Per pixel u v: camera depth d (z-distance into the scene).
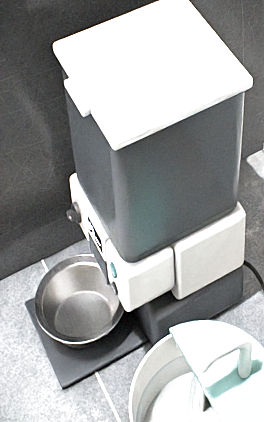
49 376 1.216
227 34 1.332
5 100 1.169
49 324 1.212
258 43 1.377
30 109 1.199
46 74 1.185
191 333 1.142
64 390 1.202
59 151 1.263
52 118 1.227
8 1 1.099
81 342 1.189
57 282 1.272
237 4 1.313
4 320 1.278
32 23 1.134
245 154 1.490
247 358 1.078
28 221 1.296
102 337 1.232
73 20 1.166
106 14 1.191
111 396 1.196
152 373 1.150
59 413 1.179
